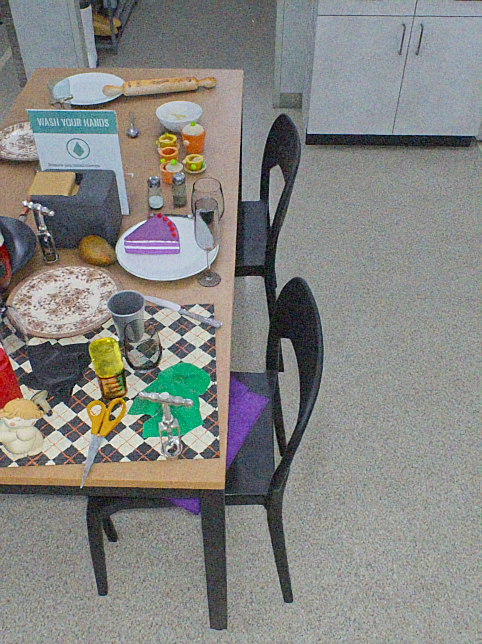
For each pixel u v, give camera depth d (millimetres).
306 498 1931
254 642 1634
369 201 3085
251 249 2076
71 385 1288
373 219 2977
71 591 1728
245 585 1740
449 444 2072
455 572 1766
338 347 2384
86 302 1460
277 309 1583
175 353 1358
